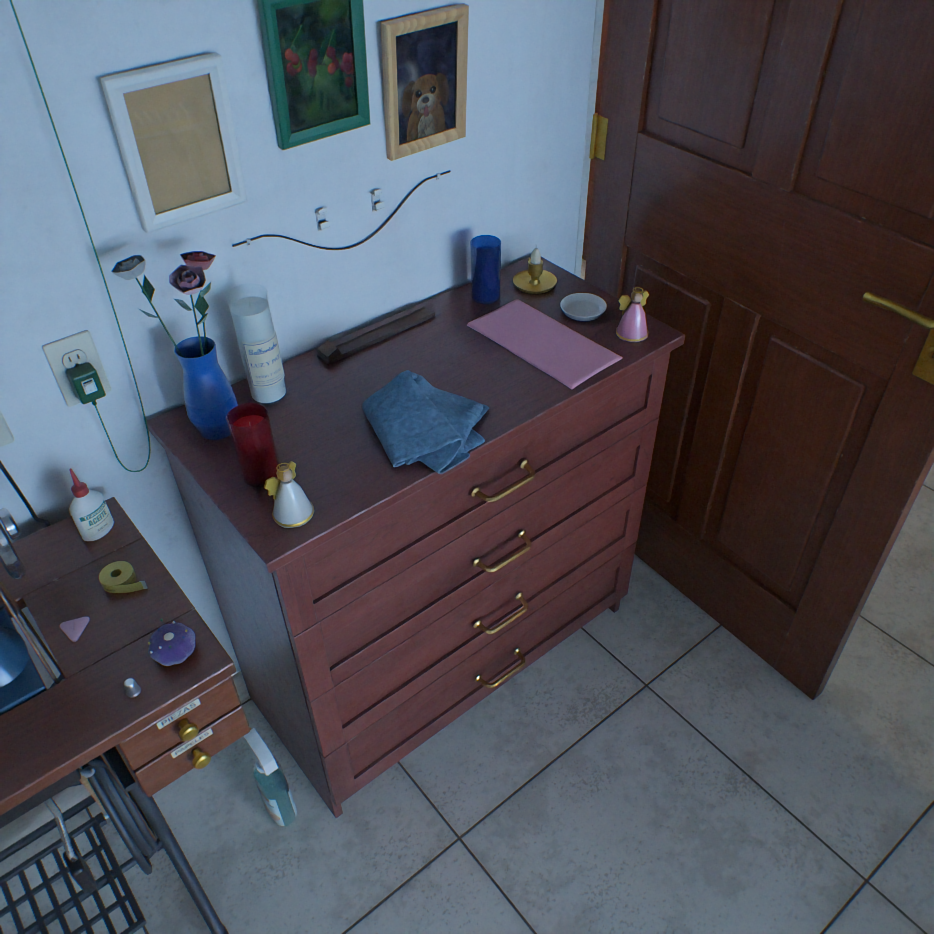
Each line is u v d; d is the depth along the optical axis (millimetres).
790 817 1758
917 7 1171
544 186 1742
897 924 1607
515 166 1660
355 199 1461
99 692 1126
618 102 1664
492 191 1656
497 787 1814
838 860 1694
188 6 1133
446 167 1552
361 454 1338
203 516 1457
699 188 1592
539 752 1872
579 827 1748
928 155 1240
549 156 1706
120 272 1168
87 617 1212
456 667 1720
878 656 2047
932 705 1948
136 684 1118
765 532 1847
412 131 1454
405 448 1310
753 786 1809
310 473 1306
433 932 1605
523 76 1556
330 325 1572
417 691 1668
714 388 1780
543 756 1865
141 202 1209
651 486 2108
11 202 1120
